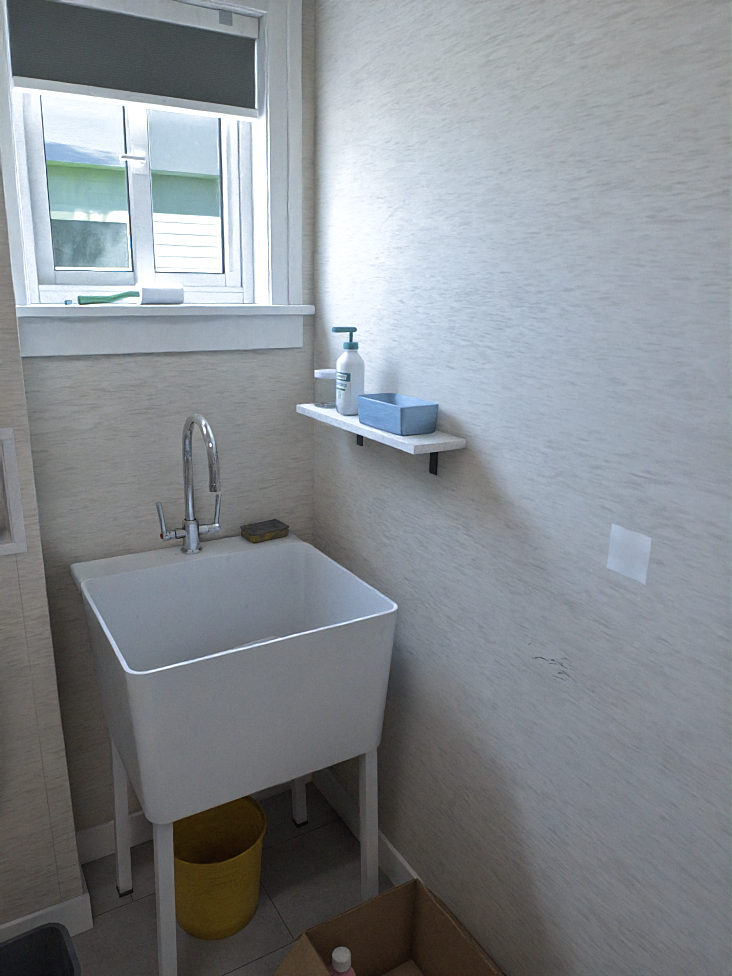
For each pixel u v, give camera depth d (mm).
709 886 1030
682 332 961
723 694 974
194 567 1716
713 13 865
